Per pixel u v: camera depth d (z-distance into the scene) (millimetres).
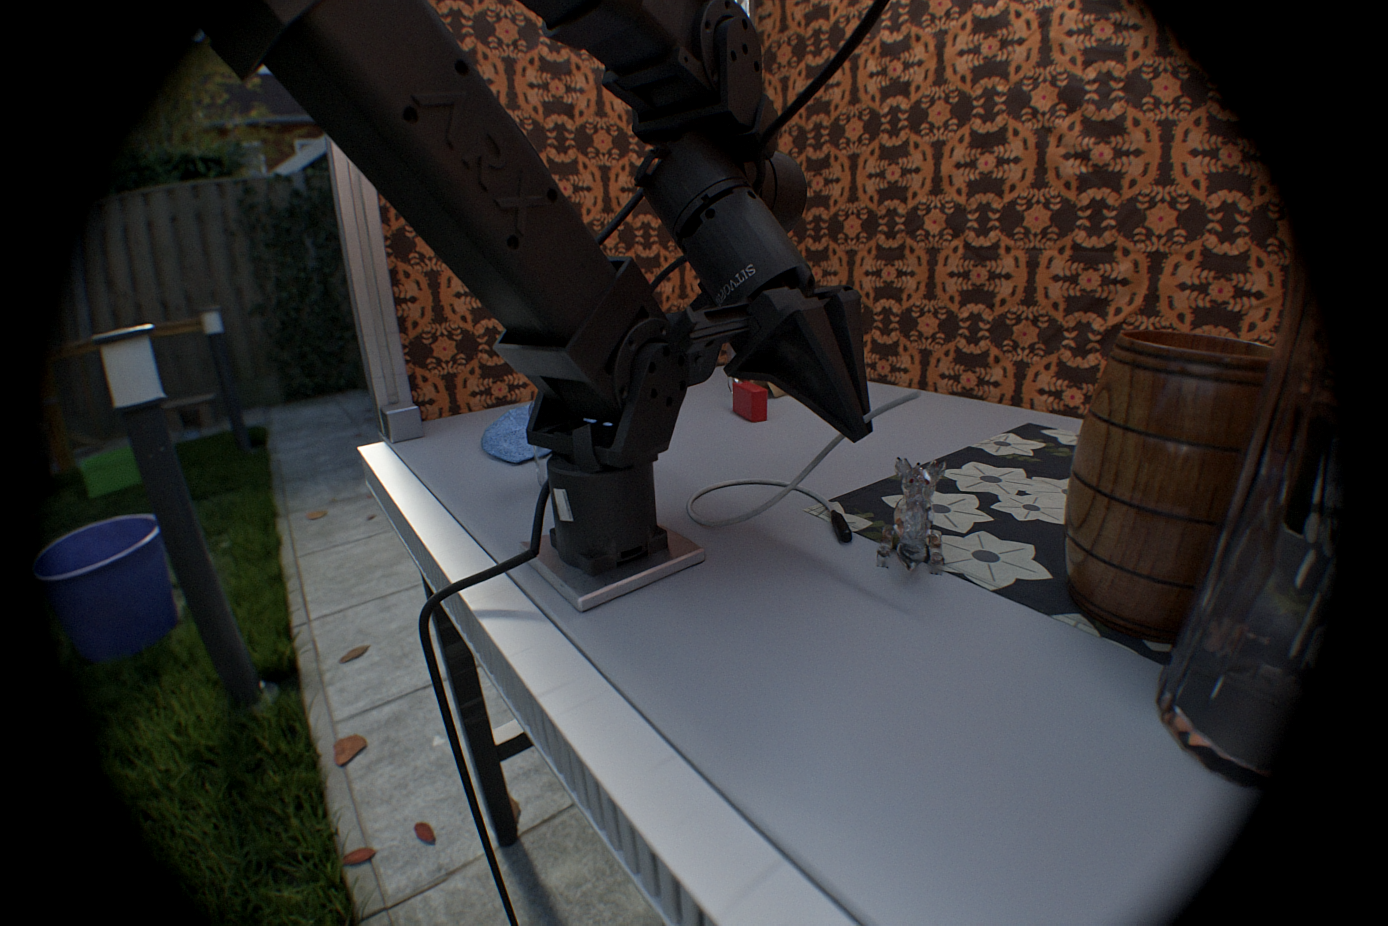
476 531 398
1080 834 163
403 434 621
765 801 188
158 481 993
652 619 290
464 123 205
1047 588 296
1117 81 474
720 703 233
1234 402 197
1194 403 206
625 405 292
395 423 613
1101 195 521
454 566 357
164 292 3888
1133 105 470
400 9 176
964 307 672
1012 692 227
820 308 301
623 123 759
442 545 386
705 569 335
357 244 577
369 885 827
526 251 238
